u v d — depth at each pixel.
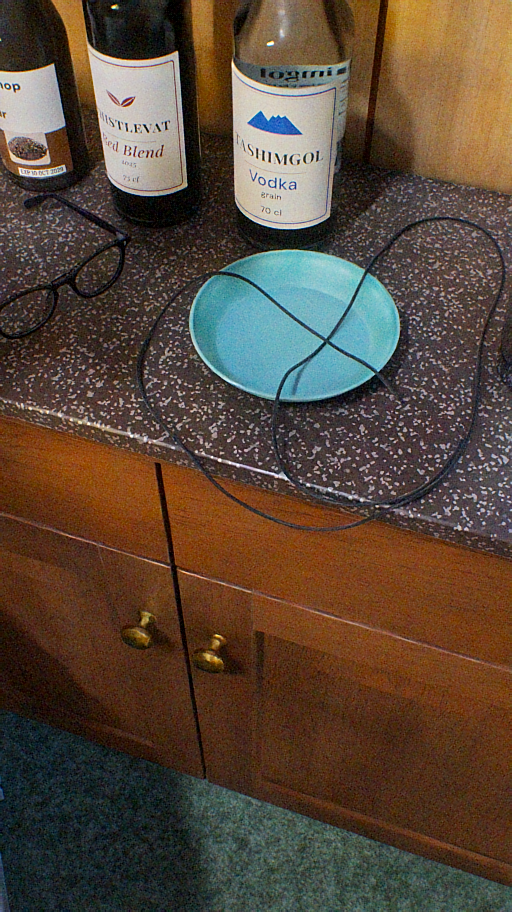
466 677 0.732
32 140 0.689
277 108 0.580
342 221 0.713
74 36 0.771
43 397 0.601
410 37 0.674
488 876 1.172
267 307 0.646
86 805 1.324
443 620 0.670
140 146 0.640
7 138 0.694
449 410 0.595
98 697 1.120
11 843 1.291
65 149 0.707
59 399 0.600
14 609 0.969
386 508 0.547
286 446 0.576
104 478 0.672
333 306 0.647
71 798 1.330
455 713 0.798
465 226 0.710
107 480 0.673
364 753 0.958
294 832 1.302
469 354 0.626
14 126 0.681
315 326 0.634
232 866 1.273
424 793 0.997
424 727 0.847
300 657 0.820
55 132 0.690
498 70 0.672
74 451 0.655
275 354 0.618
